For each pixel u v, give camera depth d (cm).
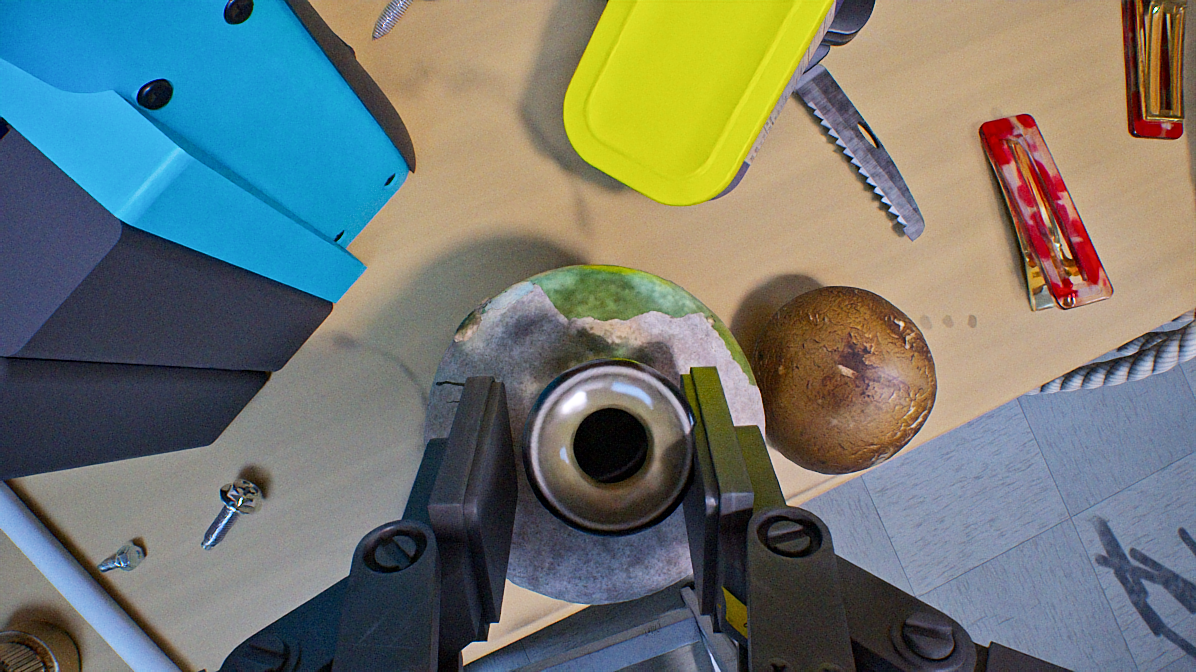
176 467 22.7
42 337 11.8
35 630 21.3
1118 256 25.2
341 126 17.9
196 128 13.8
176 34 11.6
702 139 18.6
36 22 9.3
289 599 22.6
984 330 24.7
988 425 113.3
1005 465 113.0
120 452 17.3
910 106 25.1
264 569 22.7
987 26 25.5
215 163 14.2
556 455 11.8
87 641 22.2
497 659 106.0
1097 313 25.0
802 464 21.9
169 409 18.0
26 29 9.4
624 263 24.1
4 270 11.6
